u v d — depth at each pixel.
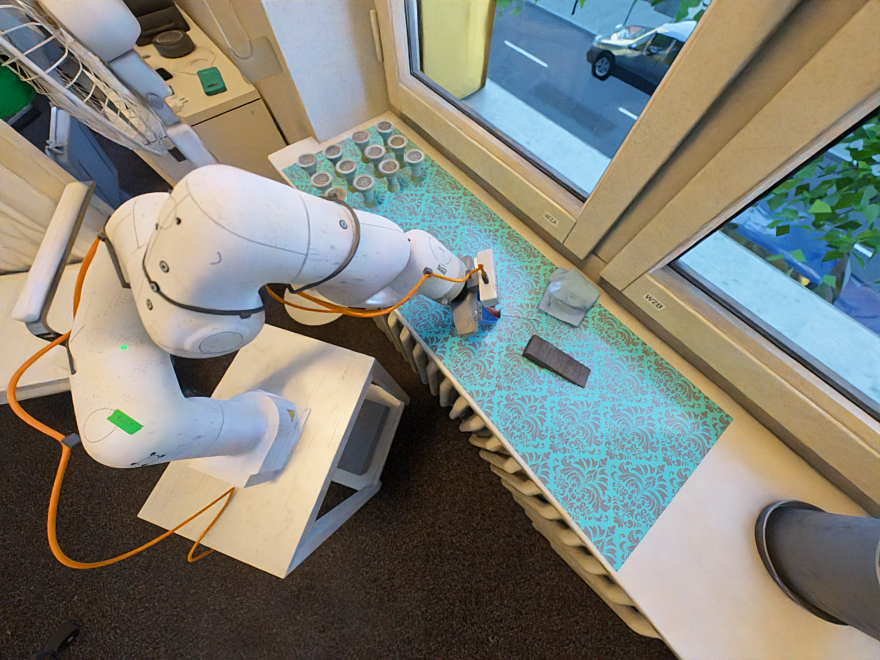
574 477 0.437
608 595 0.543
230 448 0.397
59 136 1.215
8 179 0.791
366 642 0.966
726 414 0.475
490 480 1.160
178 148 0.692
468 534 1.088
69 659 0.947
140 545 1.071
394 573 1.040
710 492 0.431
